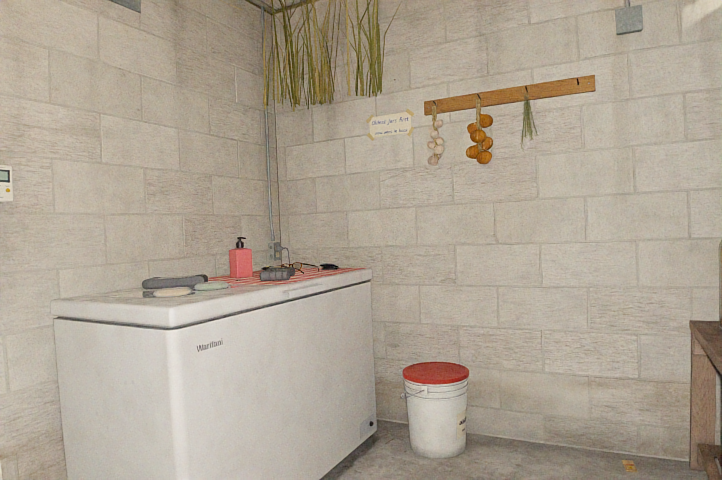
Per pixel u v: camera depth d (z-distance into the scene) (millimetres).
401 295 2580
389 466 2127
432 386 2153
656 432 2038
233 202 2580
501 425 2357
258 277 2154
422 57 2470
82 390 1543
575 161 2155
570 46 2142
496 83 2303
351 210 2703
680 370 1988
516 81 2259
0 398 1542
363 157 2651
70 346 1563
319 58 2757
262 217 2792
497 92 2282
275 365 1727
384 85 2577
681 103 1949
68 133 1783
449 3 2392
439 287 2480
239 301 1567
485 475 2002
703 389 1885
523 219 2272
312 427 1921
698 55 1910
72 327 1553
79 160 1824
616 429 2114
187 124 2310
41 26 1690
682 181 1961
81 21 1829
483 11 2315
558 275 2208
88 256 1846
